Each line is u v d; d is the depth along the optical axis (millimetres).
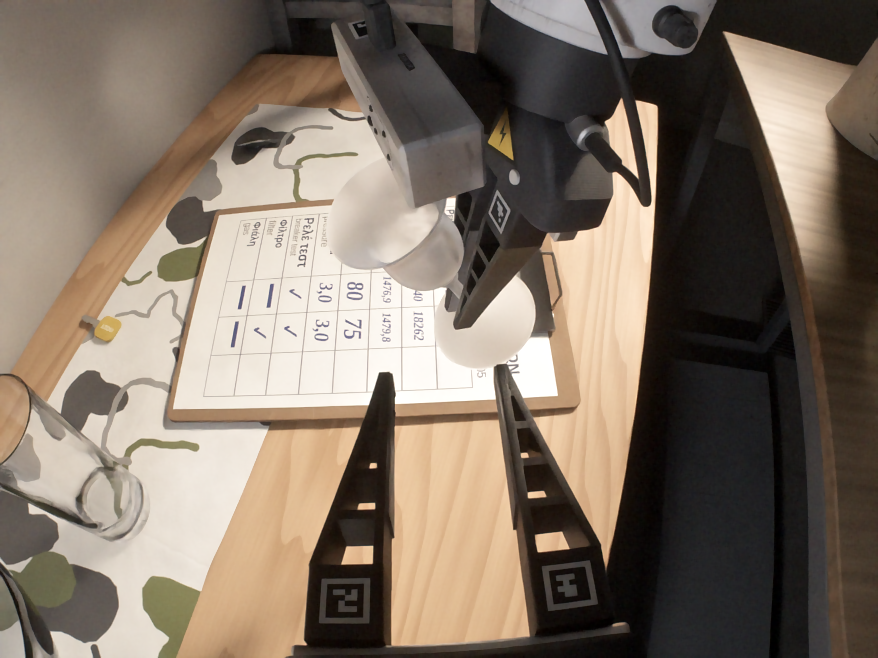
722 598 849
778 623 1015
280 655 320
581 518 151
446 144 150
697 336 1269
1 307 426
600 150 175
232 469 393
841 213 471
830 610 289
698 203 1724
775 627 1011
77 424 413
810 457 373
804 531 1127
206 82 648
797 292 443
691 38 132
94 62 457
